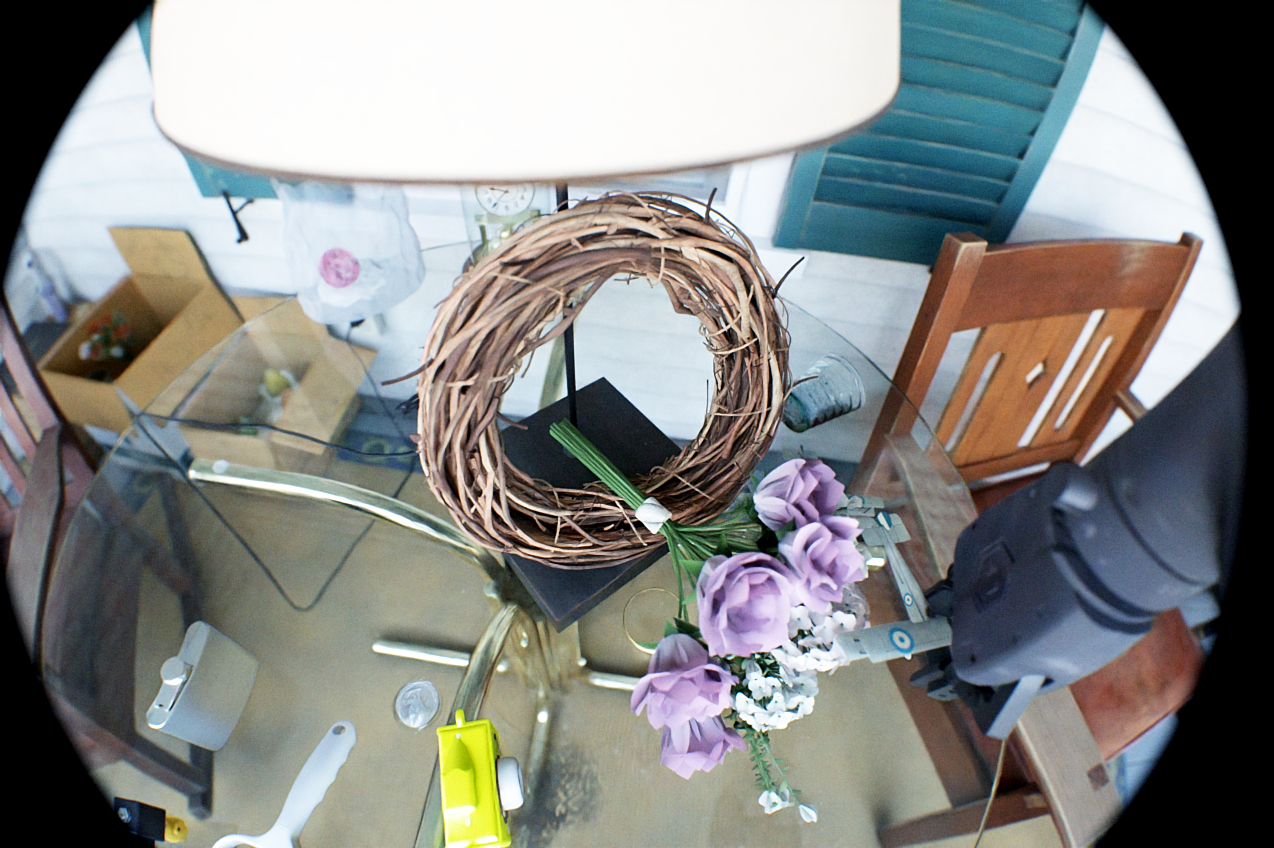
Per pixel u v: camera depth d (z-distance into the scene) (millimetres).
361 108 143
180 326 1310
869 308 1204
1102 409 971
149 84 997
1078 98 757
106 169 1176
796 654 372
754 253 477
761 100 161
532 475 619
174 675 396
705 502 541
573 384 554
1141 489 184
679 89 150
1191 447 162
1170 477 171
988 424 913
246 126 153
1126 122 803
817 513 374
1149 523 181
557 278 361
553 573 545
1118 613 208
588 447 518
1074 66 721
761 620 365
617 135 152
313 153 152
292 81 142
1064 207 943
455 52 135
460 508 426
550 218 368
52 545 702
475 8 129
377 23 131
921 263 1042
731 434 524
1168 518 173
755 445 535
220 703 445
